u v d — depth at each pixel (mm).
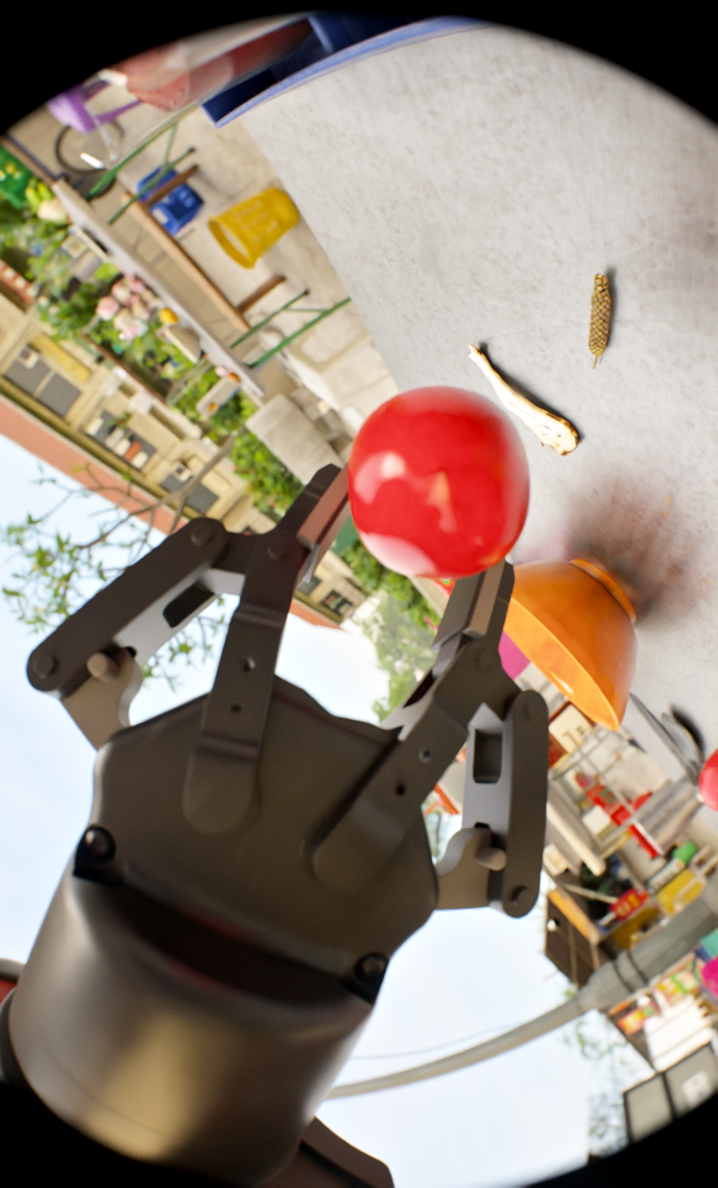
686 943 1462
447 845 89
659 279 61
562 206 63
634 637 215
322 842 63
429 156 73
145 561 81
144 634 84
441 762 77
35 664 64
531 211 72
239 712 76
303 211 143
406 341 204
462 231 98
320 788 74
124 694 77
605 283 75
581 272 80
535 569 237
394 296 169
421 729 79
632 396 106
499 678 100
